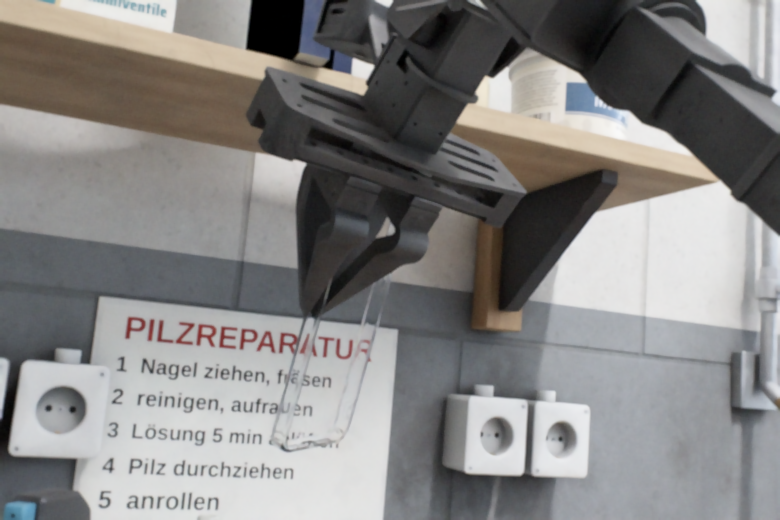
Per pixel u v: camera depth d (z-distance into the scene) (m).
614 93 0.268
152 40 0.548
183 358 0.757
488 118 0.647
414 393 0.850
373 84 0.410
